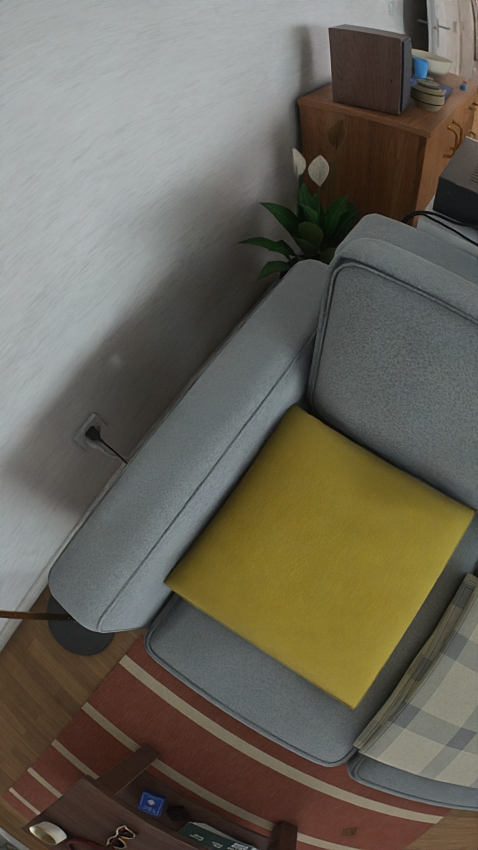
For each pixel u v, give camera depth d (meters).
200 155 0.832
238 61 0.699
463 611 0.609
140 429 1.260
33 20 0.281
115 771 0.668
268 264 1.088
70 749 0.897
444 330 0.473
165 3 0.431
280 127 0.995
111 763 0.875
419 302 0.483
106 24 0.397
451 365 0.488
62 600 0.585
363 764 0.532
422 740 0.507
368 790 0.756
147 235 0.857
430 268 0.491
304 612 0.579
